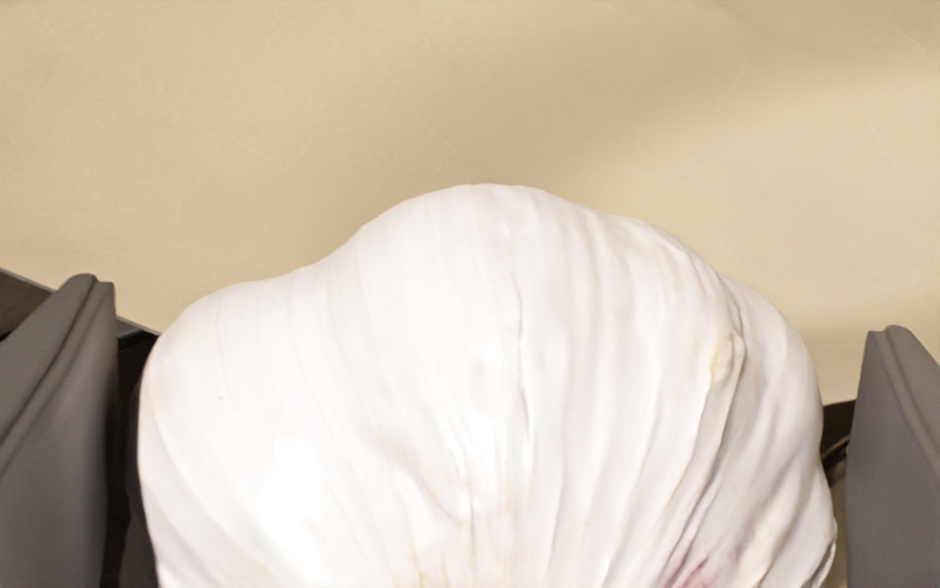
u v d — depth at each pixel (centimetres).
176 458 12.7
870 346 13.5
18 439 11.1
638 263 13.0
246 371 12.8
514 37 23.9
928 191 26.0
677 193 26.6
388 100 25.4
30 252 29.9
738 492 12.9
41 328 12.3
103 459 13.3
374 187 27.3
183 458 12.7
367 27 24.0
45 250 29.8
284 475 12.5
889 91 24.1
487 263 12.4
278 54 24.7
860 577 13.3
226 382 12.7
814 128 25.0
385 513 12.2
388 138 26.2
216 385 12.8
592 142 25.8
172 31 24.5
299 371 12.7
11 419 11.3
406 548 12.1
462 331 12.2
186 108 26.0
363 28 24.0
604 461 12.2
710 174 26.1
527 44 24.0
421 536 12.1
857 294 28.6
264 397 12.6
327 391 12.6
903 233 27.0
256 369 12.8
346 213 28.0
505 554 12.1
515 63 24.4
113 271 30.2
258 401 12.6
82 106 26.2
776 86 24.3
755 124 25.0
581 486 12.2
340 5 23.7
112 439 13.6
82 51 25.1
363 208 27.8
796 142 25.3
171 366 13.1
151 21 24.3
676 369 12.6
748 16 23.1
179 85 25.5
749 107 24.7
